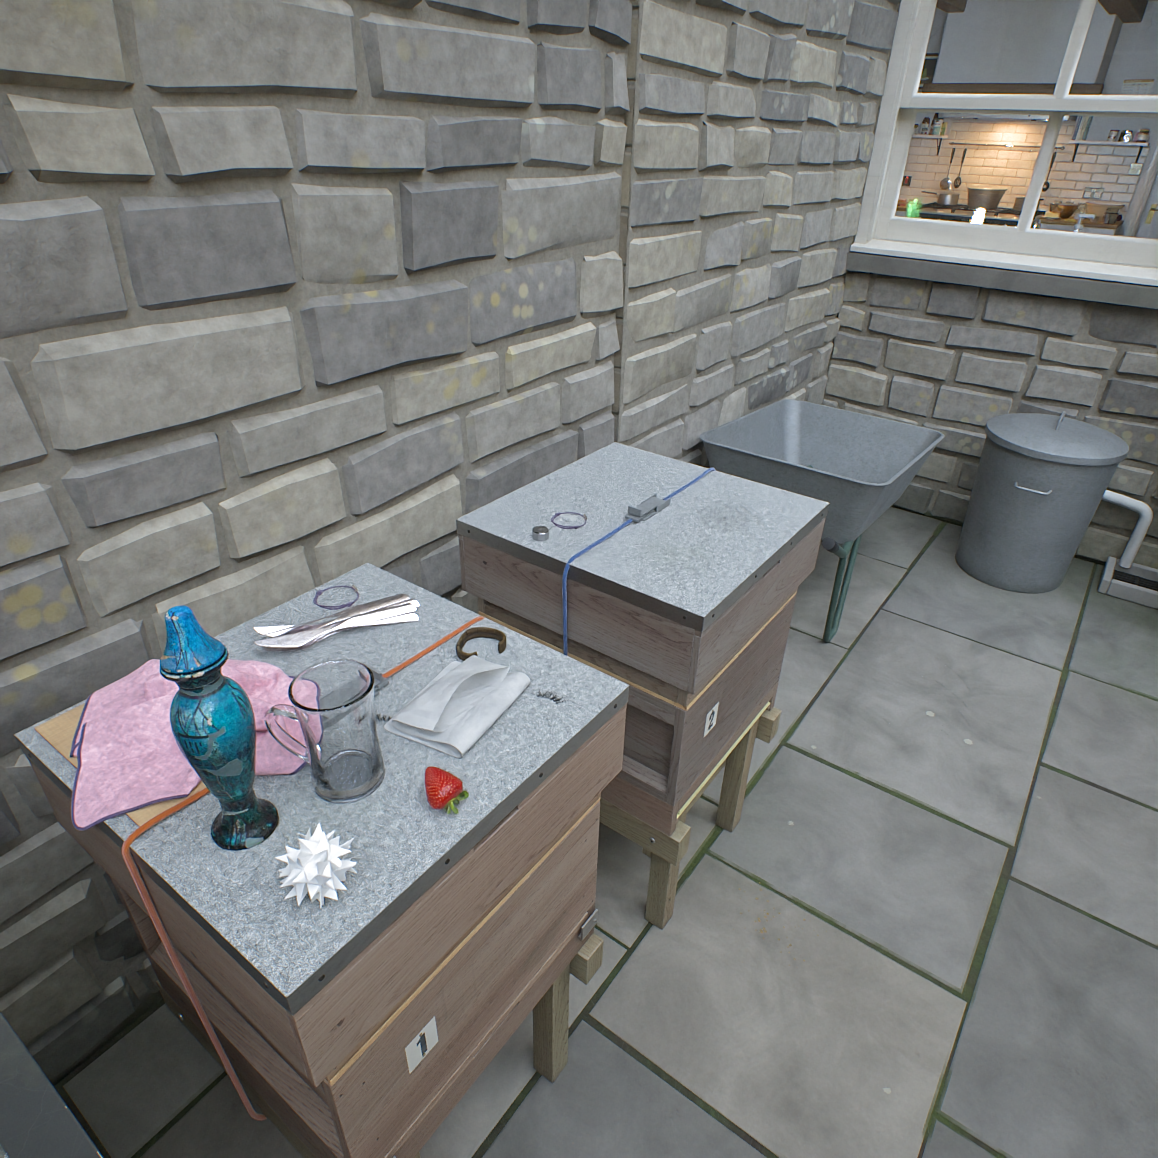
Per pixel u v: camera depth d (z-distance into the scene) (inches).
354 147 47.48
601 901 65.71
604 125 65.17
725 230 88.00
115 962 53.51
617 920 64.19
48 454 39.70
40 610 41.28
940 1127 51.55
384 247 51.79
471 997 36.78
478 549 52.99
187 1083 52.42
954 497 129.84
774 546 51.06
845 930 64.26
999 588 113.66
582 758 36.34
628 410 83.55
